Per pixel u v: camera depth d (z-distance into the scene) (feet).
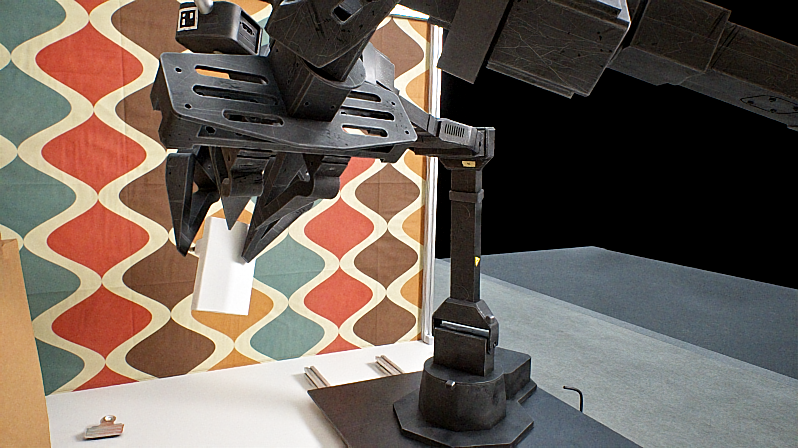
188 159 1.421
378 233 4.049
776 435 8.981
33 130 3.051
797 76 0.778
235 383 3.460
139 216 3.336
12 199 3.050
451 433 2.679
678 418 9.453
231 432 2.871
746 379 11.193
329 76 0.936
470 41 0.736
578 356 12.191
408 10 3.876
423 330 4.299
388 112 1.170
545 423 2.864
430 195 4.126
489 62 0.767
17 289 2.384
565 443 2.674
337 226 3.902
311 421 3.004
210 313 3.593
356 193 3.933
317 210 3.822
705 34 0.764
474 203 2.671
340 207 3.893
